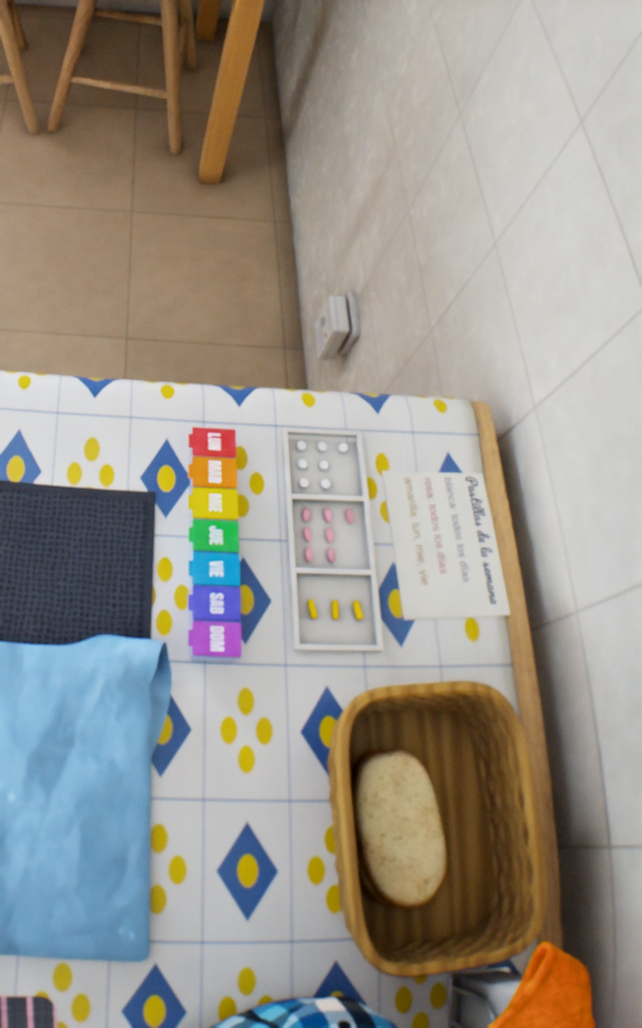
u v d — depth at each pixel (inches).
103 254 72.28
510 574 29.23
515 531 31.56
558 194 30.51
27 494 30.09
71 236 73.19
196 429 30.96
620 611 24.16
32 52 86.41
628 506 24.54
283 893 23.02
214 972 21.59
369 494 30.82
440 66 42.85
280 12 86.12
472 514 30.46
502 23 35.82
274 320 69.38
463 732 25.80
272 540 29.67
